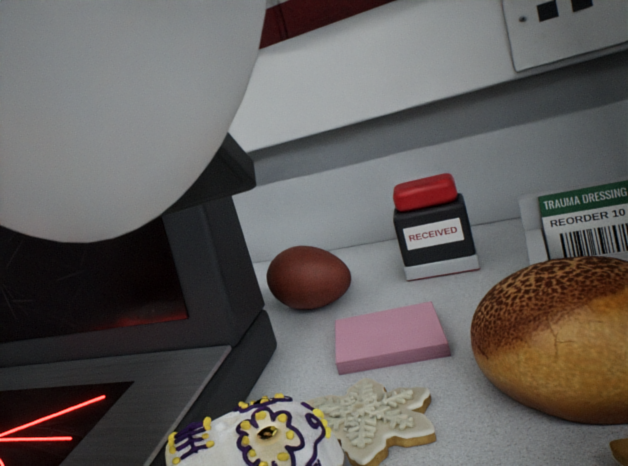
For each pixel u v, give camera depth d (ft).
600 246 1.558
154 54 0.184
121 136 0.193
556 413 1.069
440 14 1.865
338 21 2.001
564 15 1.720
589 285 1.051
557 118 1.935
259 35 0.240
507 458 1.046
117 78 0.179
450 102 2.050
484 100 2.005
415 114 2.108
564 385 1.027
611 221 1.543
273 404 0.968
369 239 2.320
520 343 1.079
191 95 0.204
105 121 0.185
